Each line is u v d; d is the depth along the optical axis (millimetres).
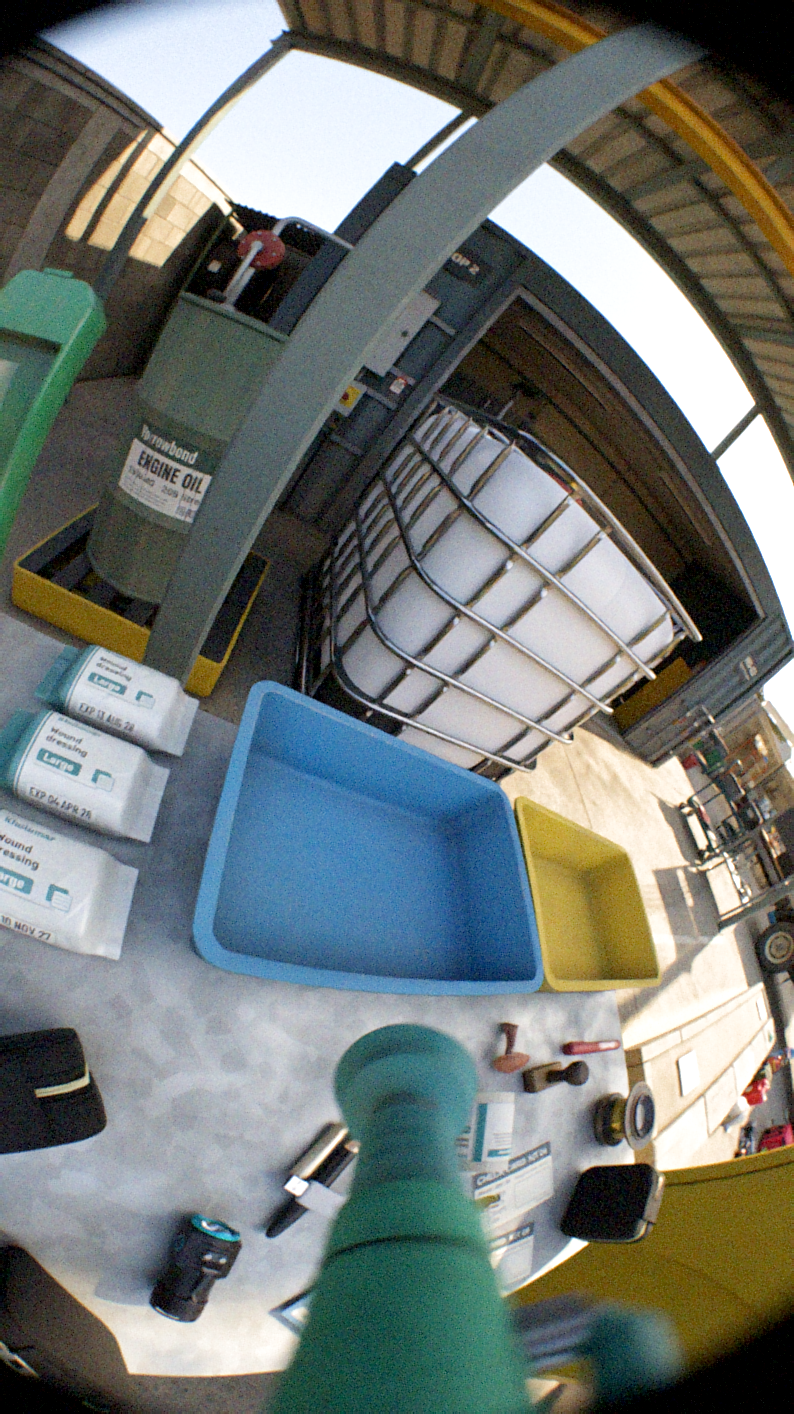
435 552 1057
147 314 2509
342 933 334
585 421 3845
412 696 1315
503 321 2750
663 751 4408
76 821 250
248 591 1585
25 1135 74
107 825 253
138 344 2779
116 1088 165
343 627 1437
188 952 257
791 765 8474
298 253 2654
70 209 825
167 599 665
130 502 995
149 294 2270
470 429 1287
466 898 428
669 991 1824
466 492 1010
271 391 441
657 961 439
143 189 1081
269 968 209
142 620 1179
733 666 3465
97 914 211
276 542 2323
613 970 483
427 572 1074
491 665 1234
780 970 3066
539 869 552
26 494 1367
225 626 1385
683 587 5082
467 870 447
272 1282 95
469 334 1816
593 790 2806
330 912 341
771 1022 2237
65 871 206
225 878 309
